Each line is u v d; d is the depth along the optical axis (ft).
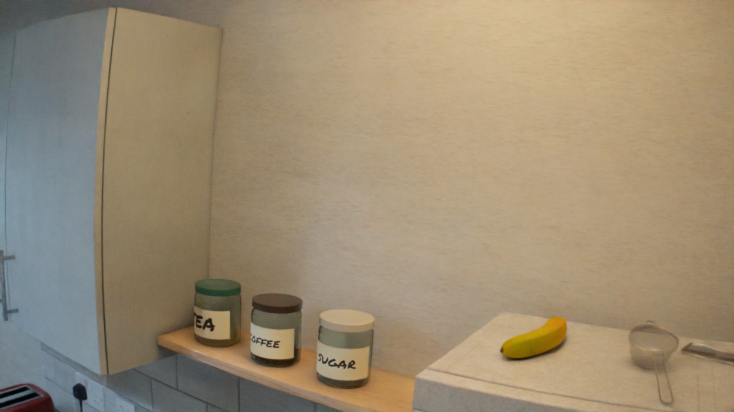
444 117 3.419
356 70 3.678
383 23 3.575
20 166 3.861
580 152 3.054
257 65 4.046
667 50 2.786
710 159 2.708
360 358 3.326
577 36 3.023
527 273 3.222
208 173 4.241
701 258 2.748
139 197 3.693
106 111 3.390
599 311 3.029
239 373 3.518
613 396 1.996
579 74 3.032
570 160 3.083
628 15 2.875
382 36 3.582
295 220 3.942
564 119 3.088
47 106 3.639
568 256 3.108
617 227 2.972
